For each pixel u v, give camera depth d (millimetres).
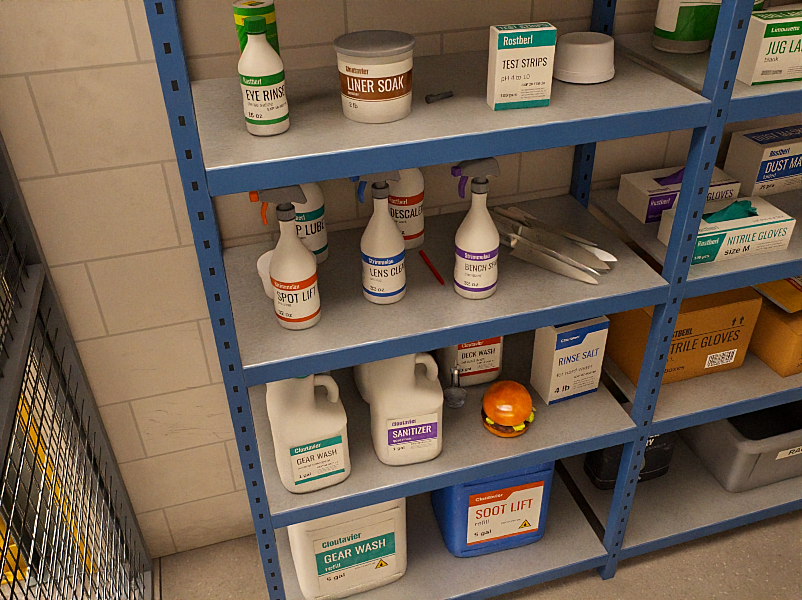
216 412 1885
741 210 1539
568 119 1189
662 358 1575
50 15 1287
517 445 1645
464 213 1731
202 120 1223
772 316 1802
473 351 1748
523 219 1612
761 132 1767
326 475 1528
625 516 1877
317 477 1522
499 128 1163
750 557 2076
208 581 2052
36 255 1397
